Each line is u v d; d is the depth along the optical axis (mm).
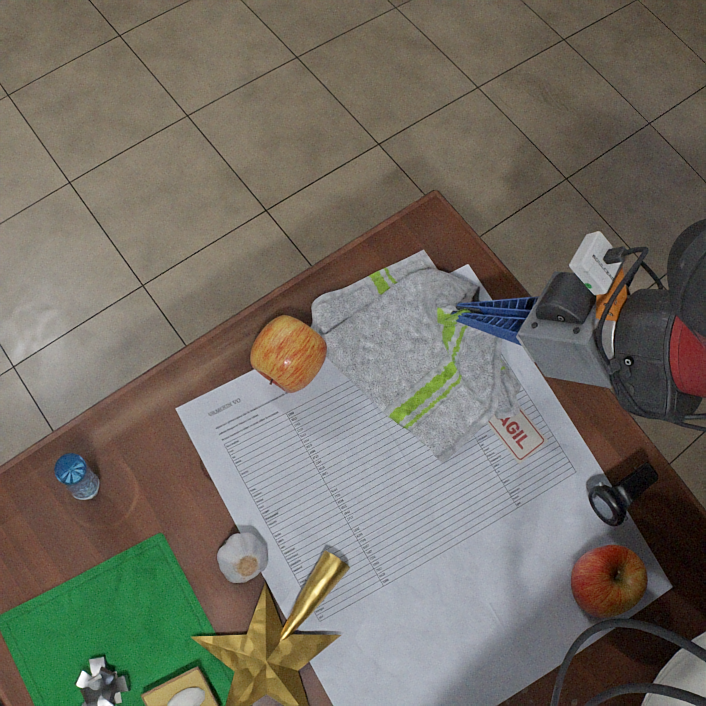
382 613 828
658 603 833
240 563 803
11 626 816
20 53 2029
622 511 806
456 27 2082
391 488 875
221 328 938
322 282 960
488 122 1971
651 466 823
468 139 1950
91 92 1983
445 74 2022
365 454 888
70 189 1881
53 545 848
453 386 906
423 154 1931
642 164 1941
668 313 607
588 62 2054
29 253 1821
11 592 829
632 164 1940
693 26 2125
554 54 2060
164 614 825
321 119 1961
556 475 882
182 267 1813
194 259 1820
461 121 1969
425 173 1912
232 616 826
